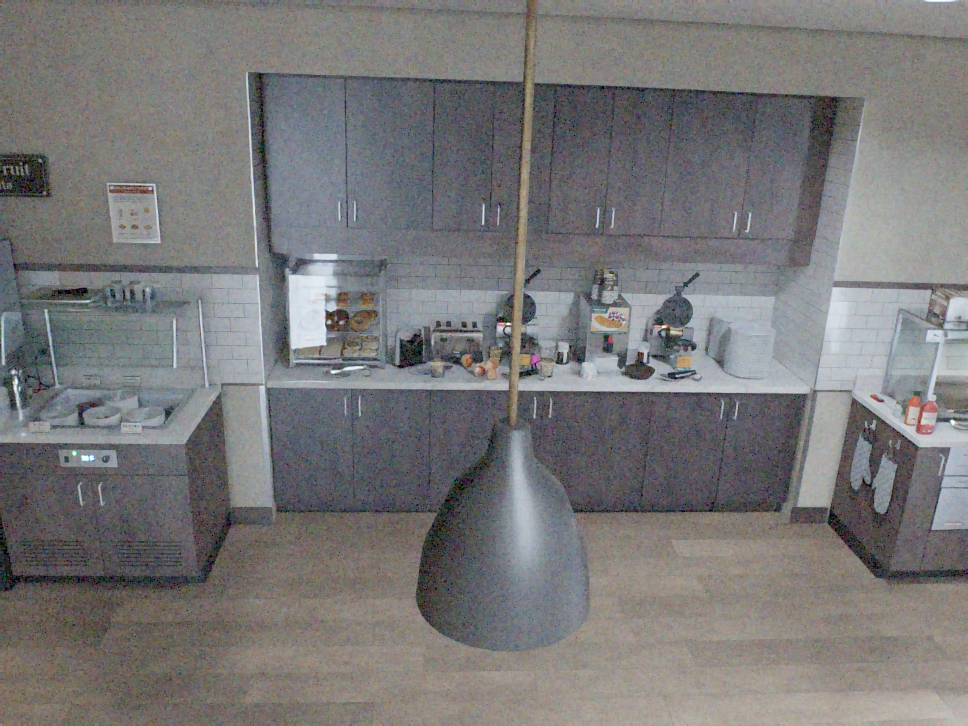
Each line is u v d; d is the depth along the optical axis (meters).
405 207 4.340
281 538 4.479
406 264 4.874
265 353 4.351
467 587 0.950
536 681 3.472
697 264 4.993
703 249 4.552
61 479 3.712
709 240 4.537
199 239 4.053
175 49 3.749
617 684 3.471
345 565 4.254
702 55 3.915
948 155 4.160
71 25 3.683
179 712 3.213
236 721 3.183
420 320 4.997
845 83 4.003
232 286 4.145
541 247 4.488
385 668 3.513
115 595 3.922
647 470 4.743
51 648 3.535
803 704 3.387
